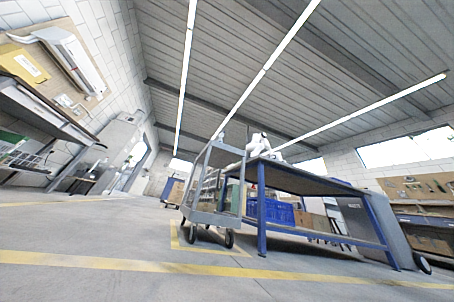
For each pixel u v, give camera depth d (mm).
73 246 460
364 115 3268
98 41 1801
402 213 2309
